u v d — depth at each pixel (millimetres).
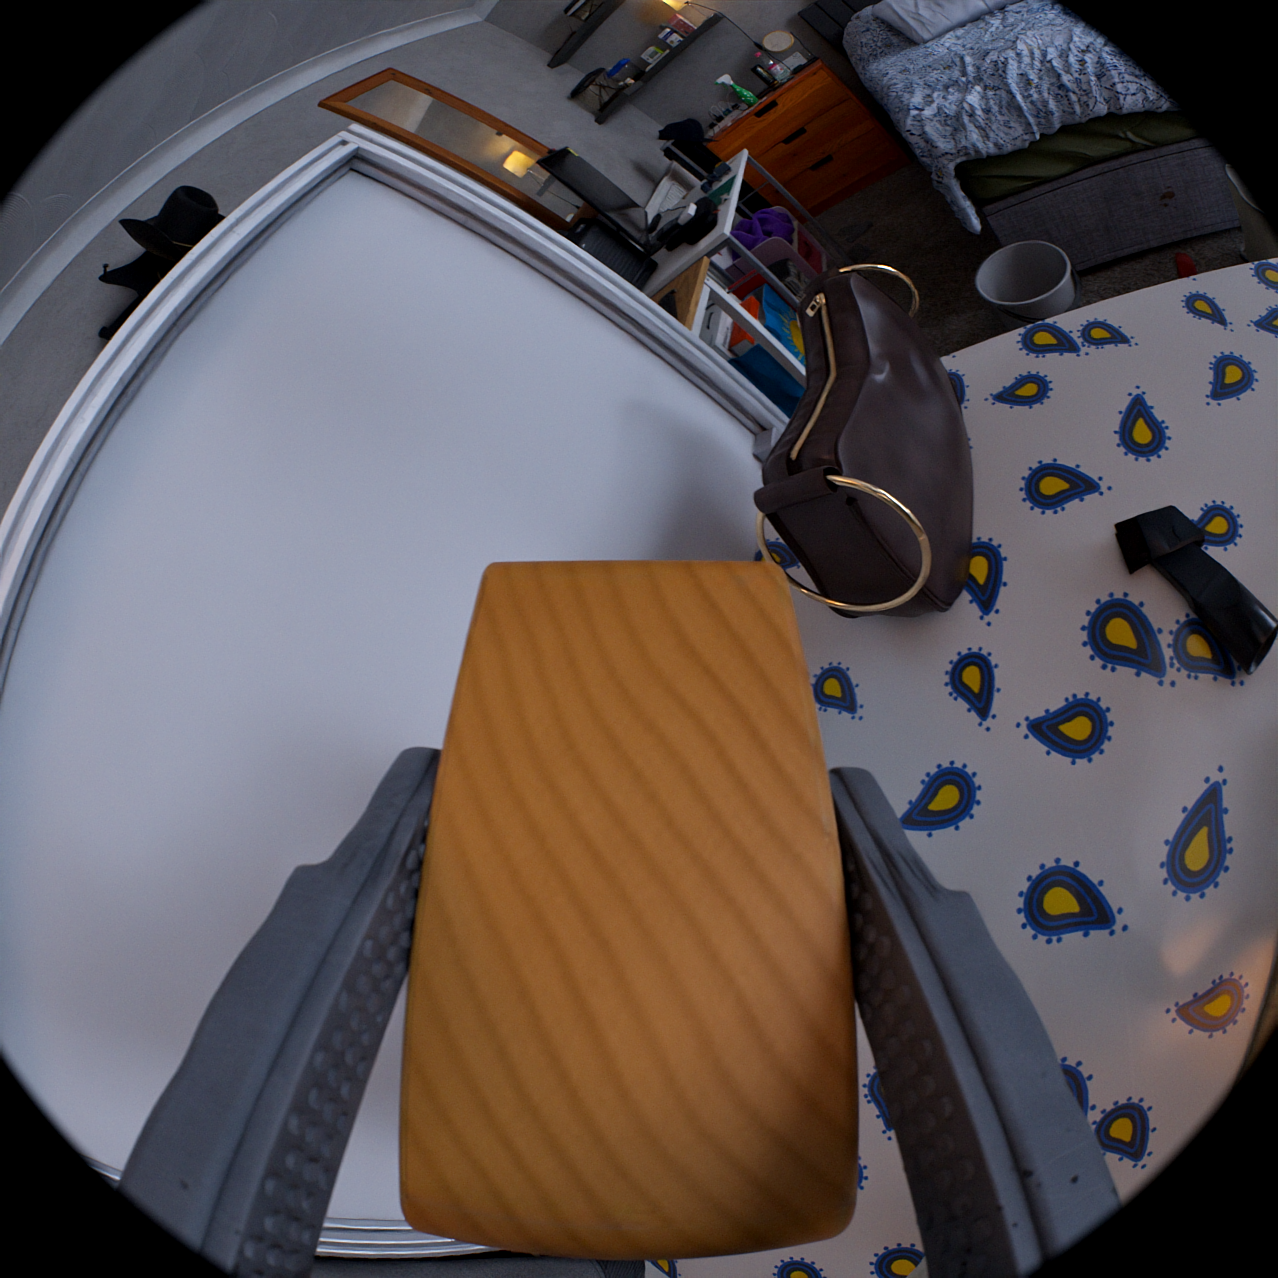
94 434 186
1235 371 159
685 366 497
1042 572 287
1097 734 224
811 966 59
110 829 183
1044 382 314
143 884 189
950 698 317
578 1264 240
